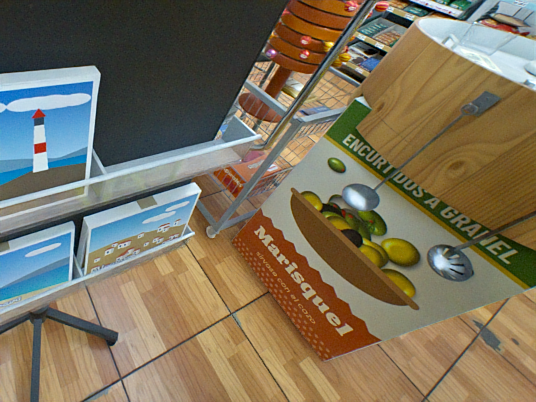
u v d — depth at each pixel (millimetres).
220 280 1143
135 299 1042
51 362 875
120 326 973
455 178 590
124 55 191
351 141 802
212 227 1257
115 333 908
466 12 2151
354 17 224
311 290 983
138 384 870
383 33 2535
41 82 164
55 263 320
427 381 1000
